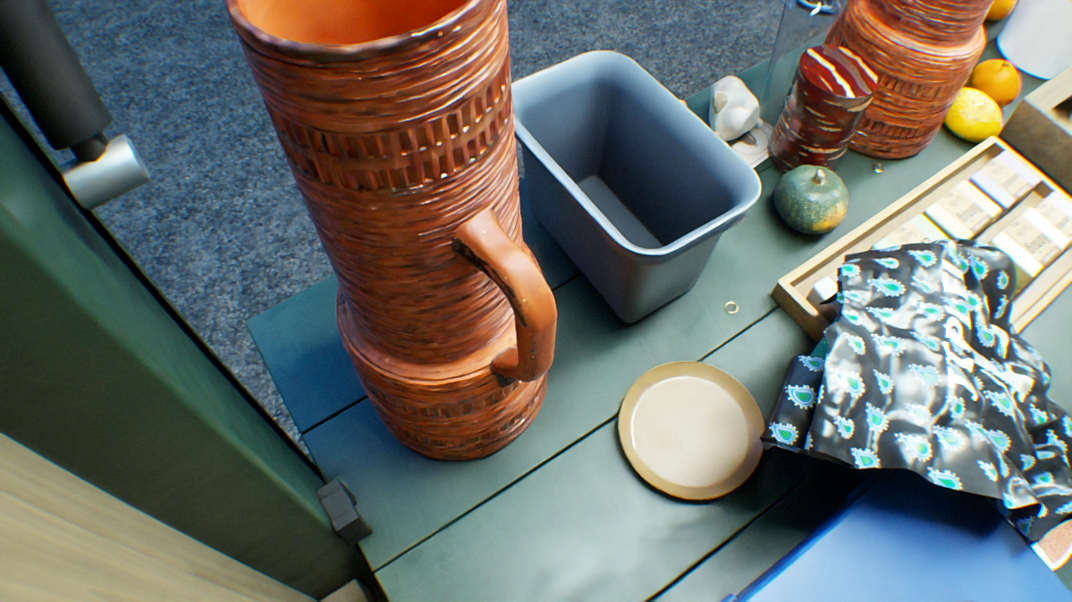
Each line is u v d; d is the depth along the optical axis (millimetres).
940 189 679
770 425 410
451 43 241
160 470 285
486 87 272
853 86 594
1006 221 658
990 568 401
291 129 271
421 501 519
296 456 464
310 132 262
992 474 369
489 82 272
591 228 544
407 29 337
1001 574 398
